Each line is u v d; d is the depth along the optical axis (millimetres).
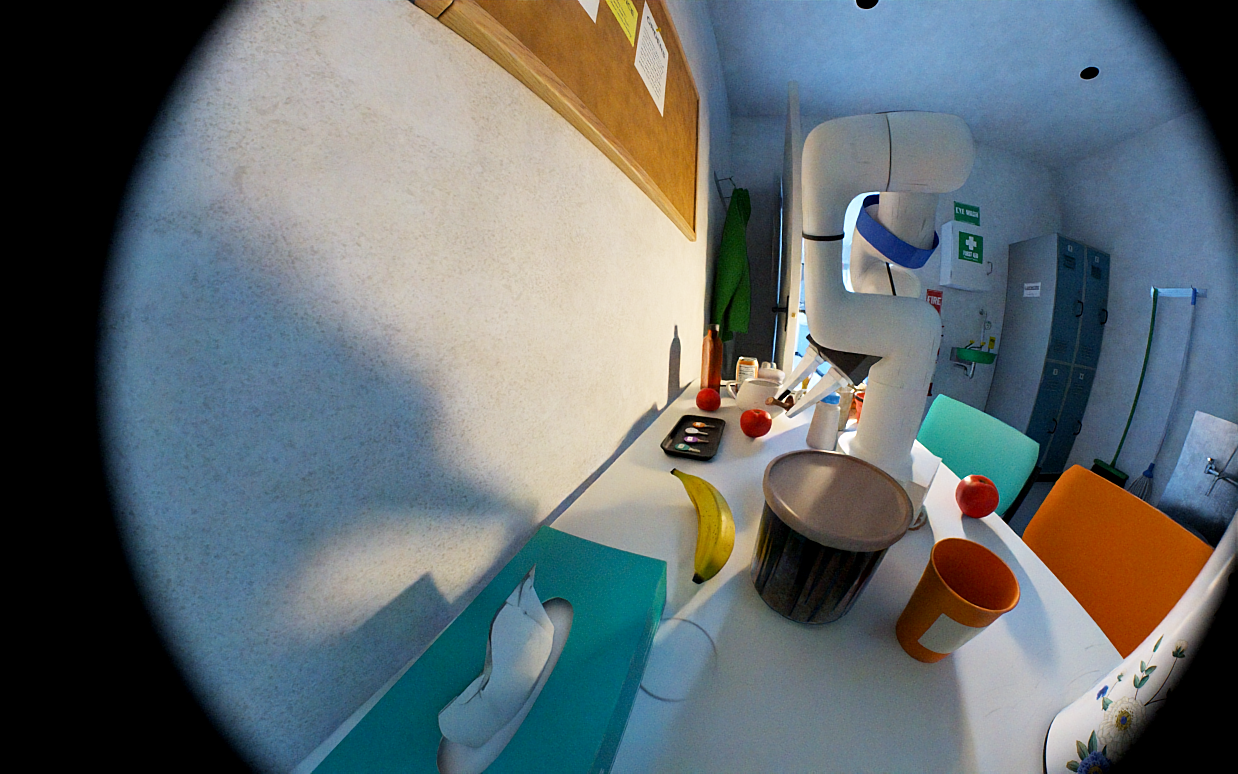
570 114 216
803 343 6090
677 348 776
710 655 140
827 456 225
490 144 156
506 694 64
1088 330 724
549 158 223
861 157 173
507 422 228
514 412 237
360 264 95
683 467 404
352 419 99
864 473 194
